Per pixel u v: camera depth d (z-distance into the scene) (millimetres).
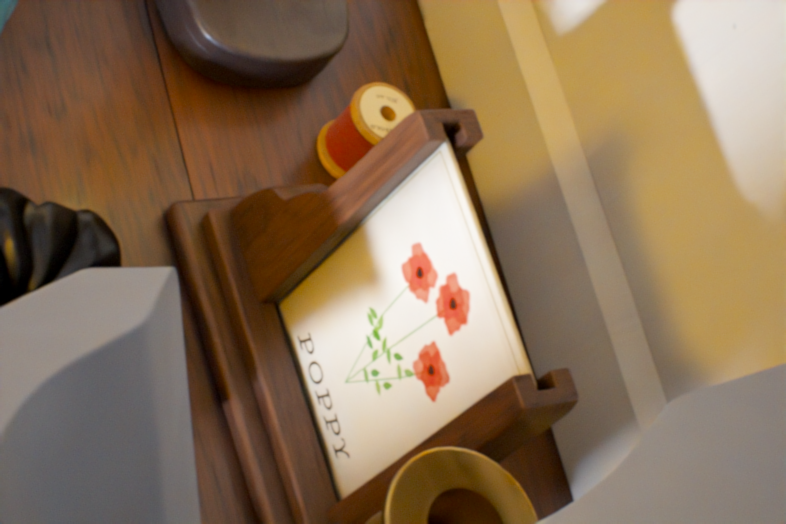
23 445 188
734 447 184
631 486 174
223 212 668
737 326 643
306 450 641
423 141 569
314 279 645
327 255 637
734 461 181
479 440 559
